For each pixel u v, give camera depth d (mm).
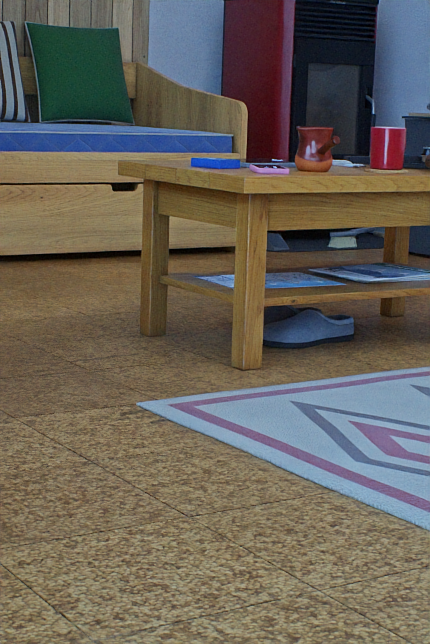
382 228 5608
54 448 2073
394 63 5469
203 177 2711
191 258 4570
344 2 5106
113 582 1512
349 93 5277
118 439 2140
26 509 1765
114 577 1528
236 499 1843
